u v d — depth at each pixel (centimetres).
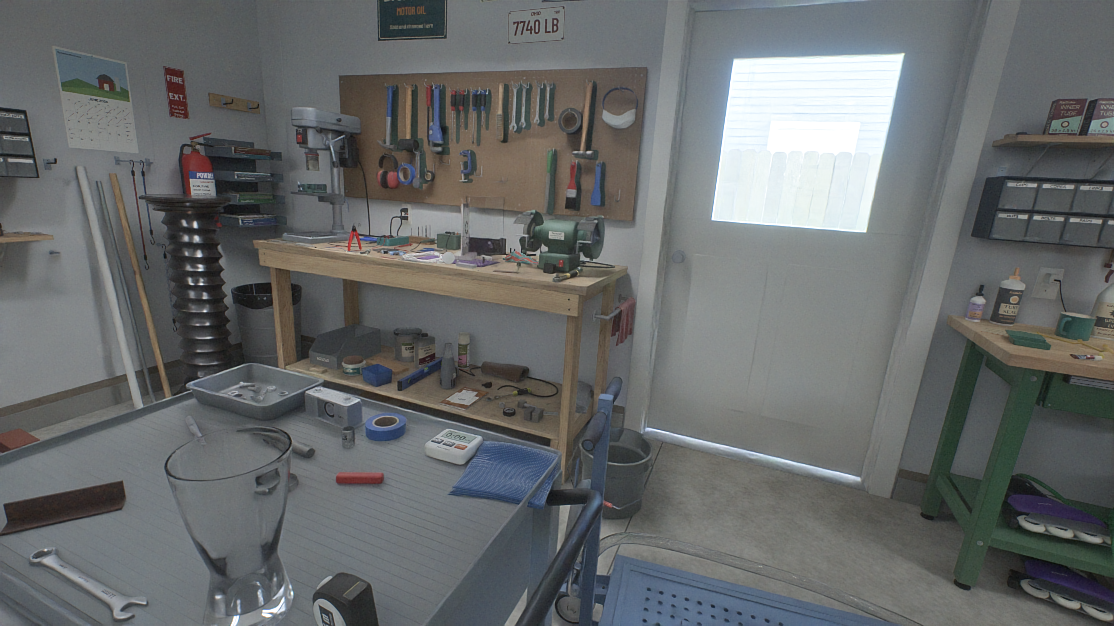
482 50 248.9
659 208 230.8
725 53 216.7
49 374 233.6
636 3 217.3
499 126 246.1
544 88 238.4
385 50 270.0
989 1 173.9
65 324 236.3
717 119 223.5
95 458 67.3
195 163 264.6
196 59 271.6
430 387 252.3
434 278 211.9
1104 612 156.5
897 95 196.9
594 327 257.6
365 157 287.2
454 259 224.8
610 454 214.3
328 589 41.9
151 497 60.2
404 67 267.8
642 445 206.8
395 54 268.2
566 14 229.6
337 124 256.9
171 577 48.8
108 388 255.1
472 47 250.6
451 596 47.4
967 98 180.6
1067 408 147.8
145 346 269.5
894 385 210.0
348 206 275.9
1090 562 154.1
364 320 317.5
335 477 66.5
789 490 220.8
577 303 189.0
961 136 183.5
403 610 46.8
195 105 274.6
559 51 234.4
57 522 54.9
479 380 265.1
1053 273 181.8
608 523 191.5
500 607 67.6
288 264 243.6
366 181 290.5
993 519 161.3
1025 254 184.8
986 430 201.2
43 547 51.5
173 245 242.0
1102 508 183.4
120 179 247.8
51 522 54.7
